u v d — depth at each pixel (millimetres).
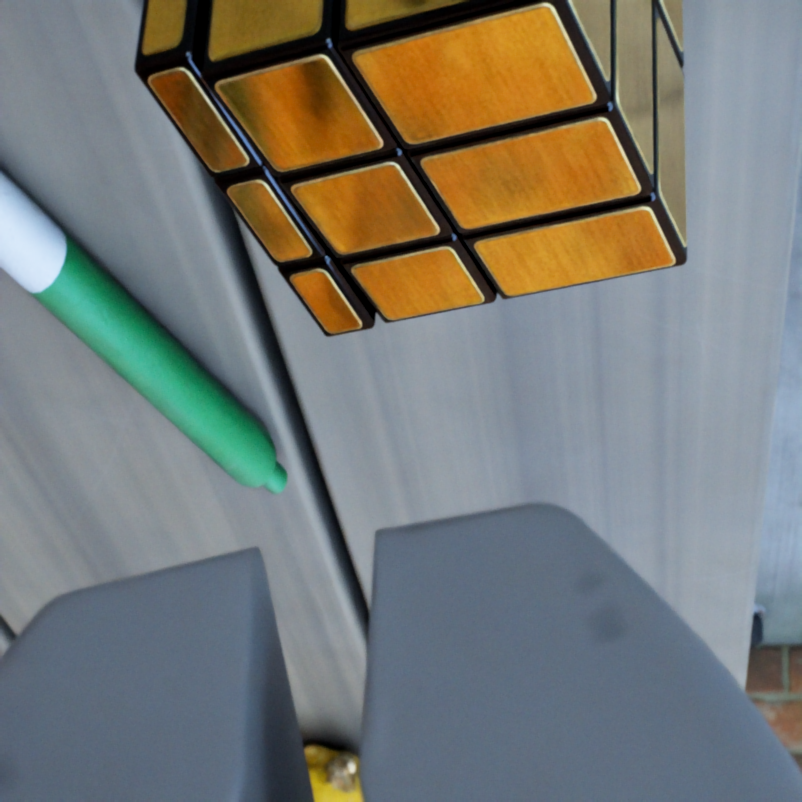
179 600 111
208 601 110
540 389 406
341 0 210
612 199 232
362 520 468
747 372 395
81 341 401
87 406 426
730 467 432
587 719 93
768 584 2846
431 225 239
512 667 99
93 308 367
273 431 431
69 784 97
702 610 504
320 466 446
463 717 95
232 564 114
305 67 212
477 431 425
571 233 239
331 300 255
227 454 413
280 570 498
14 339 402
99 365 409
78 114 332
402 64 210
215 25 216
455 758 93
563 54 207
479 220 238
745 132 324
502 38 205
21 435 440
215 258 370
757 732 91
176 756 97
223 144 228
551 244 242
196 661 105
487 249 244
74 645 109
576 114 217
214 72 214
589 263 246
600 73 211
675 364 394
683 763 89
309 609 520
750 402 405
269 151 227
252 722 101
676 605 502
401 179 231
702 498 446
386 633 104
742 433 418
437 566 109
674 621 101
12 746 101
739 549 470
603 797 88
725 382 399
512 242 242
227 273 375
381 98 216
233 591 111
